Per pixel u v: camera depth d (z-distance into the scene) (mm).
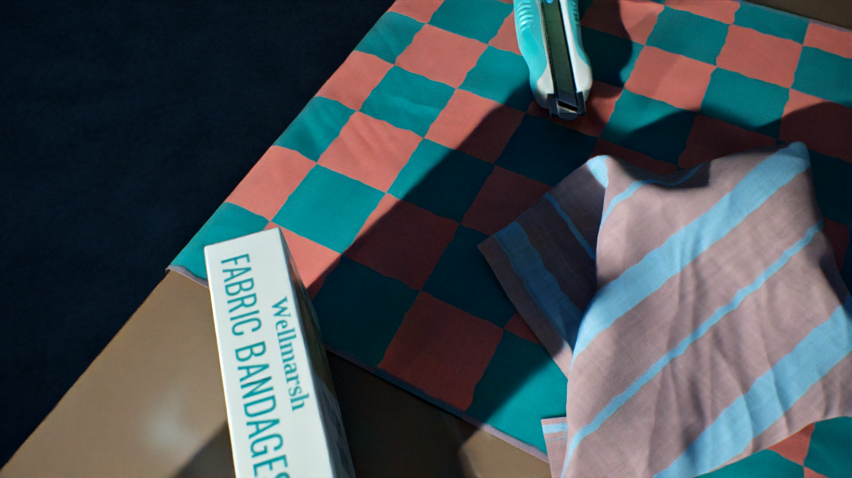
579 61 353
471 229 314
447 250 308
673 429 243
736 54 381
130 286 1285
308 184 331
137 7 1789
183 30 1729
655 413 246
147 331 288
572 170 334
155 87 1607
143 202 1404
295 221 319
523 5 381
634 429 240
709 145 341
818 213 294
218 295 208
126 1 1805
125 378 276
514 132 349
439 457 255
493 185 329
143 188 1426
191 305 295
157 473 253
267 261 215
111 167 1462
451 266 302
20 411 1145
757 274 278
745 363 260
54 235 1359
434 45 391
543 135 348
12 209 1400
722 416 247
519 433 258
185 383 274
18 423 1133
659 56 381
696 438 243
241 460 179
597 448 235
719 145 341
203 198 1406
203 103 1572
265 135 1508
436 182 332
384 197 326
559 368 273
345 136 350
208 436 261
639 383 252
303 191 329
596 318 262
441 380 271
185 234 1353
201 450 258
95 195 1417
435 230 314
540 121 354
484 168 335
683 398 251
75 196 1417
